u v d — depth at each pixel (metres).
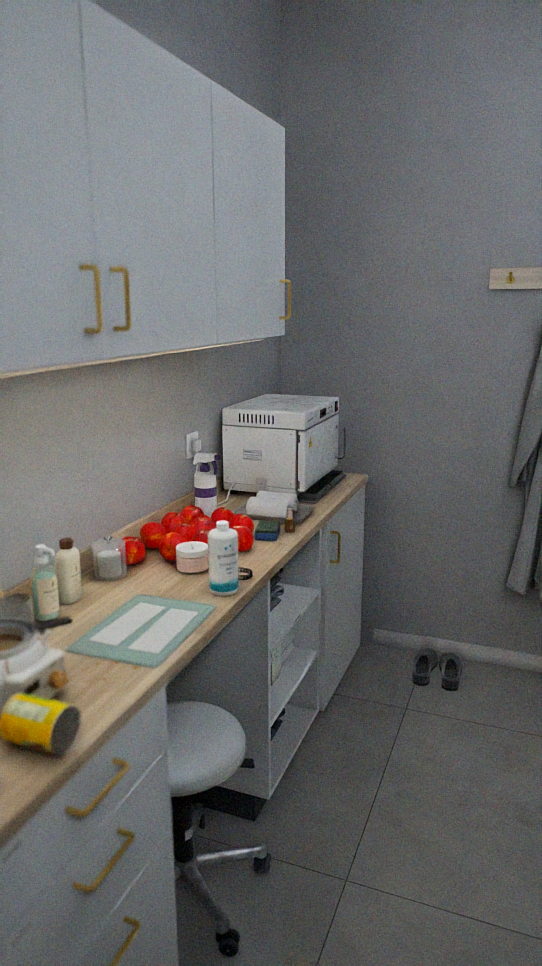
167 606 1.615
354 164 2.783
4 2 1.002
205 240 1.646
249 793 2.122
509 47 2.494
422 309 2.823
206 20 2.199
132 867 1.304
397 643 3.215
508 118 2.549
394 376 2.930
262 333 2.030
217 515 2.119
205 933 1.770
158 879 1.410
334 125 2.775
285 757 2.267
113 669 1.345
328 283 2.937
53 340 1.169
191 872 1.824
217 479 2.541
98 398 1.842
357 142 2.759
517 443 2.815
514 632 3.010
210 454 2.209
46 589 1.526
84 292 1.235
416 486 3.011
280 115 2.838
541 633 2.968
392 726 2.627
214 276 1.707
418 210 2.738
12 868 0.979
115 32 1.251
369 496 3.101
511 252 2.653
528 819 2.155
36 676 1.174
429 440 2.942
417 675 2.893
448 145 2.643
